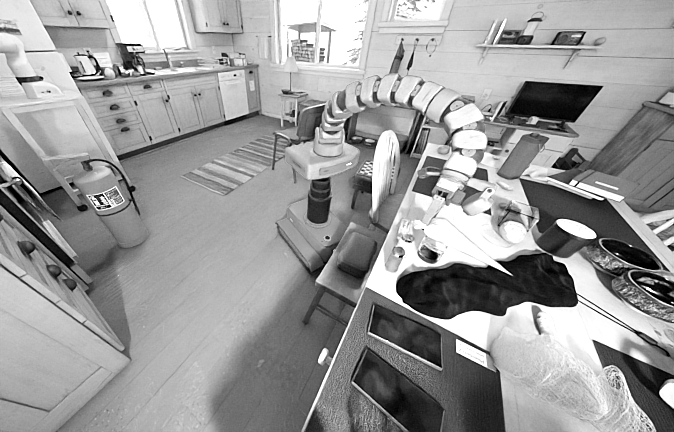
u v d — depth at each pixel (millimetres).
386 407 382
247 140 3396
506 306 530
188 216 1931
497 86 2416
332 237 1412
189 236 1736
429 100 641
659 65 1820
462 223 790
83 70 2430
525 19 2084
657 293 545
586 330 500
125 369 1035
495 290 543
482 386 415
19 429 758
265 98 4310
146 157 2880
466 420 377
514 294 548
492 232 754
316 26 3195
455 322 511
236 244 1673
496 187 540
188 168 2646
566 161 2335
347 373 429
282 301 1311
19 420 748
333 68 3258
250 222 1875
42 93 1598
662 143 1728
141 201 2103
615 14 1816
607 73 1979
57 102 1591
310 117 1986
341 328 1191
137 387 982
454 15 2330
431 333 479
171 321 1213
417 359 449
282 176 2511
